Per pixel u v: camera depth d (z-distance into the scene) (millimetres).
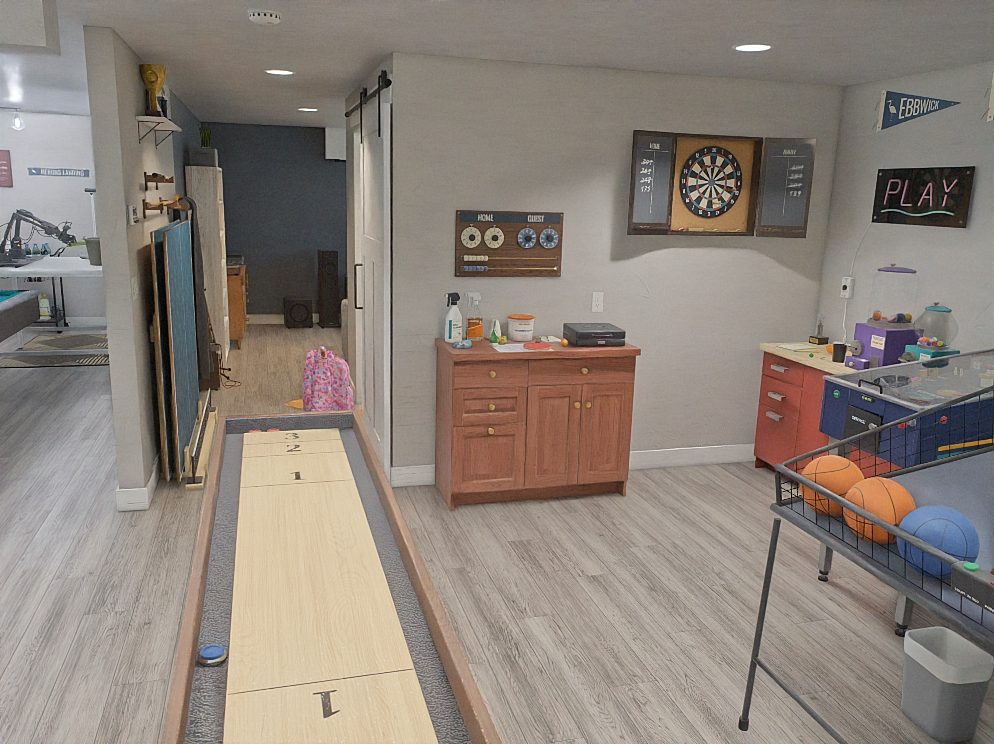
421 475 4636
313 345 8634
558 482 4411
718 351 5020
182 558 3662
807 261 5057
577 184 4534
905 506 2108
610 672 2884
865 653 3056
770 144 4696
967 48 3599
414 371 4506
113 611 3196
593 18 3197
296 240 9775
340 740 1331
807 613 3338
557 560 3750
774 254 4981
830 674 2914
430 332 4483
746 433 5209
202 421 5201
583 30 3437
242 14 3321
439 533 4006
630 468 5010
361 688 1470
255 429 3069
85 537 3848
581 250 4625
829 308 5048
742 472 5030
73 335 8746
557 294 4643
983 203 3952
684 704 2716
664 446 5060
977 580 1703
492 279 4516
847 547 2199
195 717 1432
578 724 2597
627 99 4508
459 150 4311
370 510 2370
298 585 1841
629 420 4450
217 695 1495
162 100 4881
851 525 2175
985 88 3922
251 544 2043
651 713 2663
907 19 3063
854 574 3700
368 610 1741
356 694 1452
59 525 3973
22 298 6035
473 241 4413
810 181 4687
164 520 4066
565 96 4407
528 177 4447
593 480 4469
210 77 5337
